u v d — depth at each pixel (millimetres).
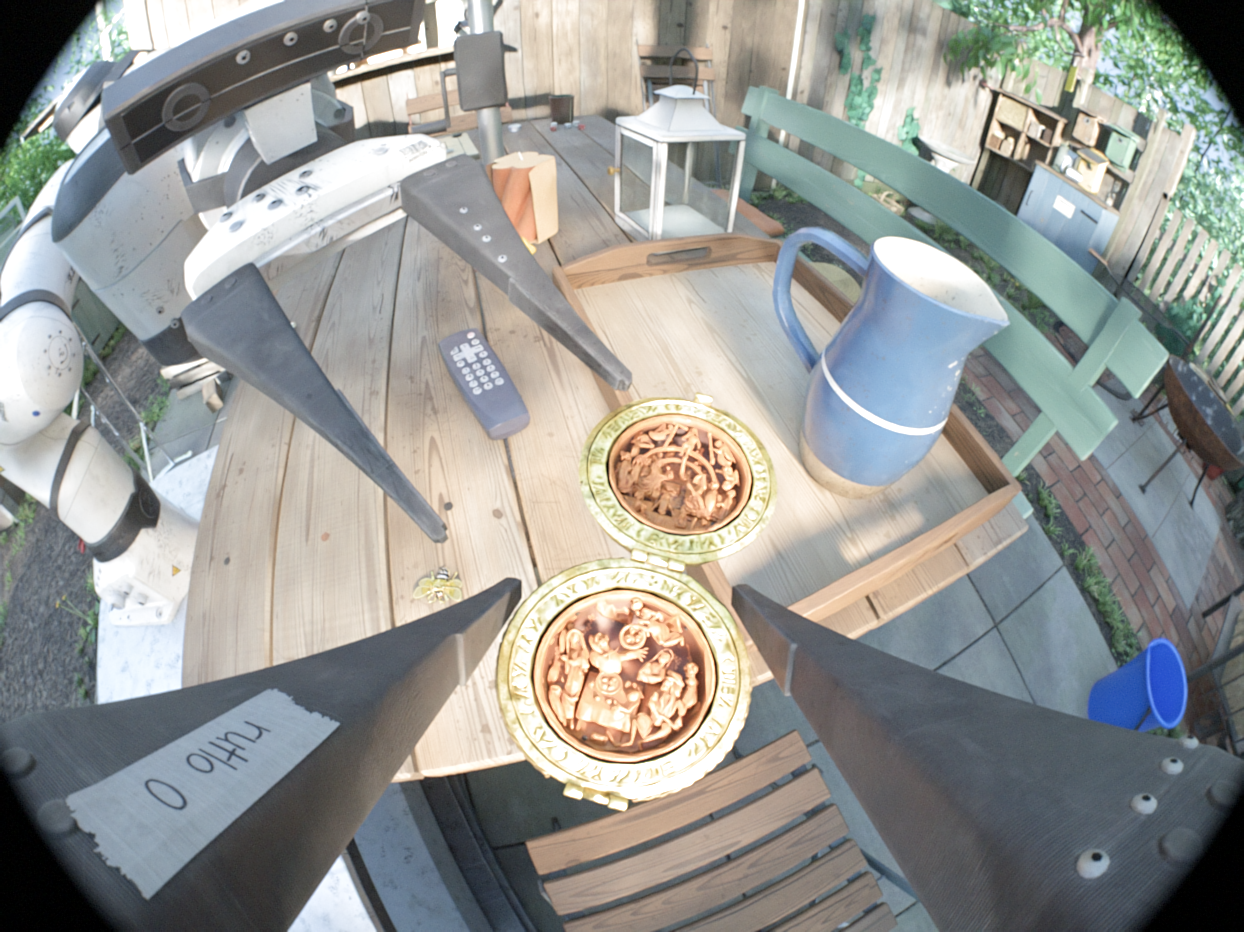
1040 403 670
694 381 447
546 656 100
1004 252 681
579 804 787
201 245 111
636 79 1953
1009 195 2696
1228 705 458
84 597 873
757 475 131
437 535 105
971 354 1758
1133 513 1213
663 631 105
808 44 1913
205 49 64
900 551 284
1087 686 836
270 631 288
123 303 153
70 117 131
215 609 287
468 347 452
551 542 348
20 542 913
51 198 163
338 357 482
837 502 365
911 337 245
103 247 118
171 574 379
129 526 317
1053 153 2002
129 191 114
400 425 417
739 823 431
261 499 358
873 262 248
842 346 297
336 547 335
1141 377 458
